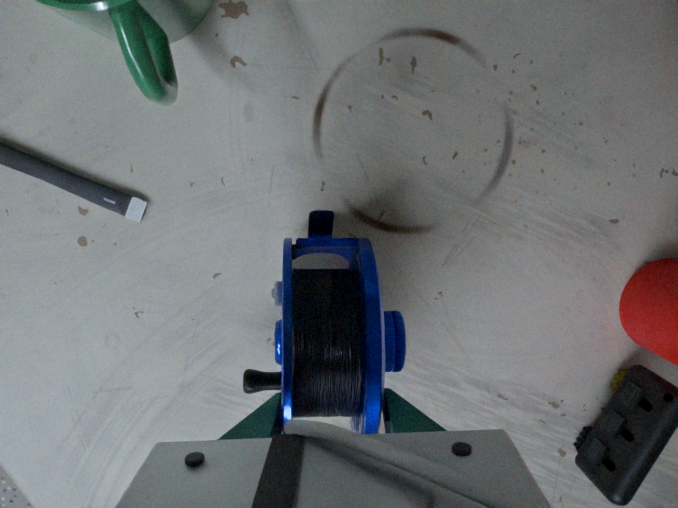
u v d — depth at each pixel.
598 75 0.310
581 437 0.350
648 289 0.311
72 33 0.293
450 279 0.327
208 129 0.305
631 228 0.327
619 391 0.329
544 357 0.339
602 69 0.309
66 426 0.332
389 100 0.307
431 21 0.300
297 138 0.308
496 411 0.344
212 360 0.329
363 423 0.245
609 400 0.346
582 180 0.320
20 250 0.312
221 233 0.316
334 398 0.250
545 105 0.311
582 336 0.337
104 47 0.295
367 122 0.308
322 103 0.305
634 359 0.342
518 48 0.305
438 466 0.155
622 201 0.323
